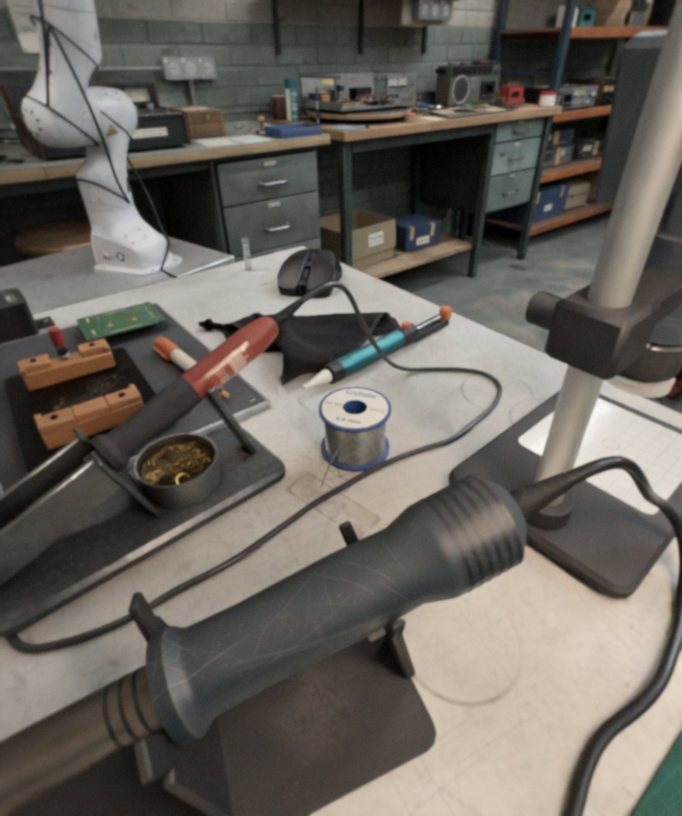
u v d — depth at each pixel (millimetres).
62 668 251
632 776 213
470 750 220
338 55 2386
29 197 1880
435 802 205
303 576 188
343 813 203
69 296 1118
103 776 205
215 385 308
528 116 2521
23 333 535
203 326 549
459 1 2678
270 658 173
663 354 299
